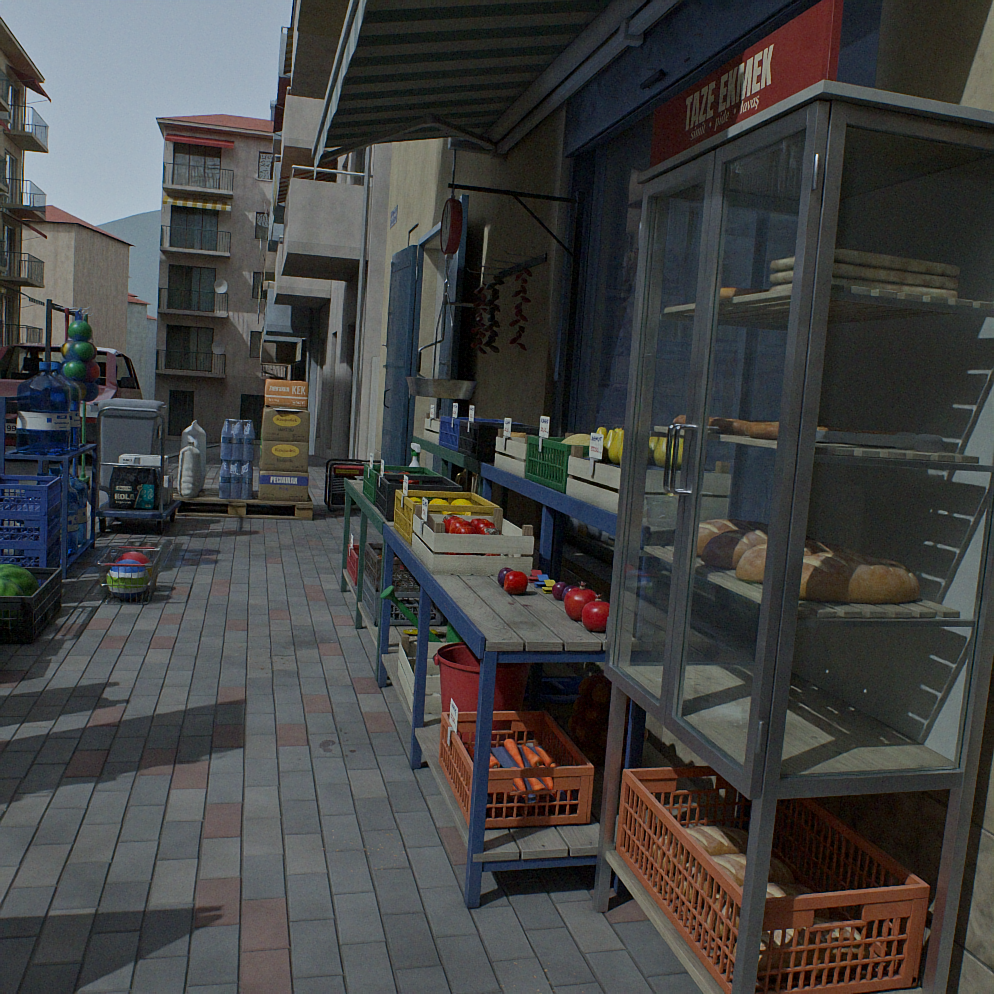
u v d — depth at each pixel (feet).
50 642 12.799
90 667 11.834
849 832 6.078
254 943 6.313
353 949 6.332
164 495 22.615
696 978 5.512
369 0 9.318
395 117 14.808
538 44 12.045
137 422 24.598
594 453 8.305
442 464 14.654
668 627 5.855
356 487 15.889
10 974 5.772
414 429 25.116
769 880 6.253
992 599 5.068
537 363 14.366
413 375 25.010
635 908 7.099
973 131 4.705
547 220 14.157
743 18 8.546
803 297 4.575
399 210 29.483
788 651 4.784
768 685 4.786
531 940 6.591
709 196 5.542
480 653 6.732
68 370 19.197
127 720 10.154
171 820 7.977
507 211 16.487
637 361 6.562
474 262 18.859
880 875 5.779
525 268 14.160
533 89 13.702
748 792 4.847
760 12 8.249
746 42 8.890
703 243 5.596
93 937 6.232
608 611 7.159
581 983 6.149
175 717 10.352
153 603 15.291
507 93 14.275
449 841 7.966
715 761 5.200
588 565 12.256
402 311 25.414
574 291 12.050
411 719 9.610
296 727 10.325
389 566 11.744
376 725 10.562
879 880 6.227
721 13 8.970
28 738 9.457
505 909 6.967
